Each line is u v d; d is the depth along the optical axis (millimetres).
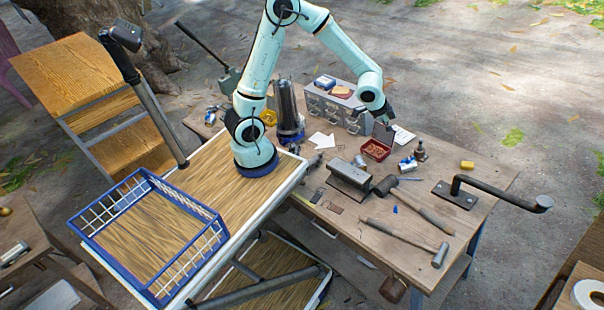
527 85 2919
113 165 2285
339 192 1366
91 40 2528
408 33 3915
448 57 3425
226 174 1329
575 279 1200
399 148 1488
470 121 2724
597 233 1135
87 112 1997
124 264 1094
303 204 1353
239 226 1138
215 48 4487
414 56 3548
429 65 3383
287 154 1354
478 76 3121
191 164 1405
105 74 2099
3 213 1692
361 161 1411
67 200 2831
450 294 1819
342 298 1888
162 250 1107
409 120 2852
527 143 2470
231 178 1308
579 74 2907
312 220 1389
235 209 1194
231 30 4821
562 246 1915
